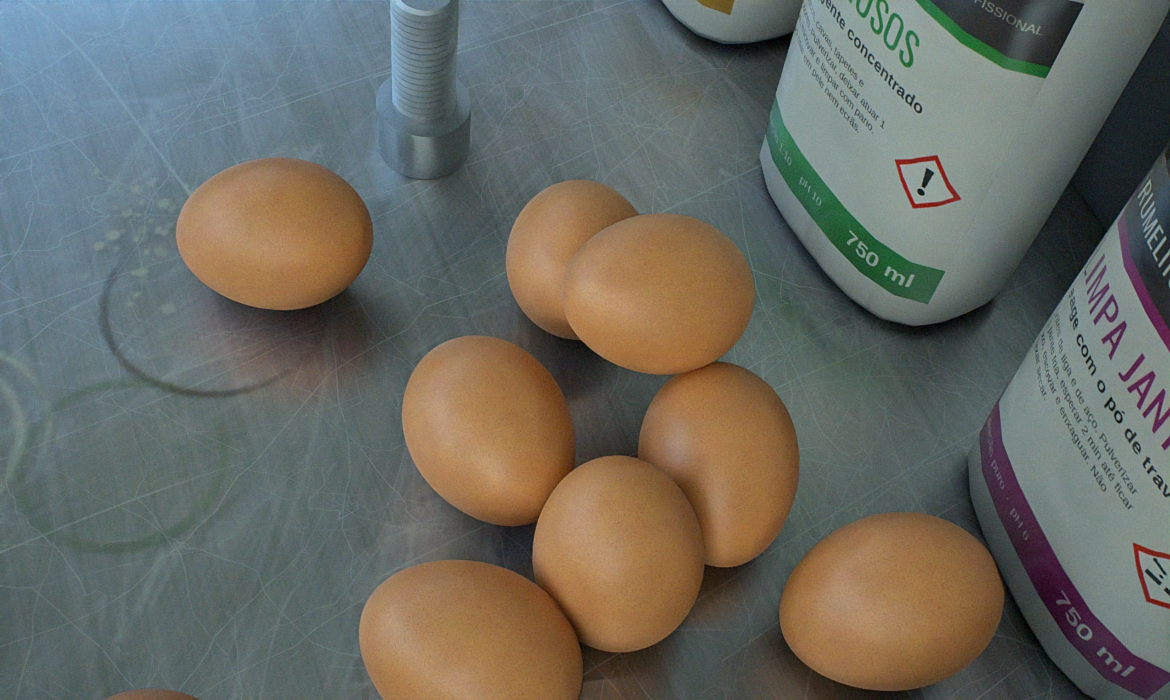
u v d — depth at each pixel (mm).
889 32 380
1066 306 353
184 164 454
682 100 495
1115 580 347
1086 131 385
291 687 361
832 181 429
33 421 396
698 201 469
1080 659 373
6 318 414
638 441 413
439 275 440
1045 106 365
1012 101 363
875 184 411
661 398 383
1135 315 319
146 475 390
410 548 386
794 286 453
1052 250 473
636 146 480
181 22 488
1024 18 343
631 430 415
